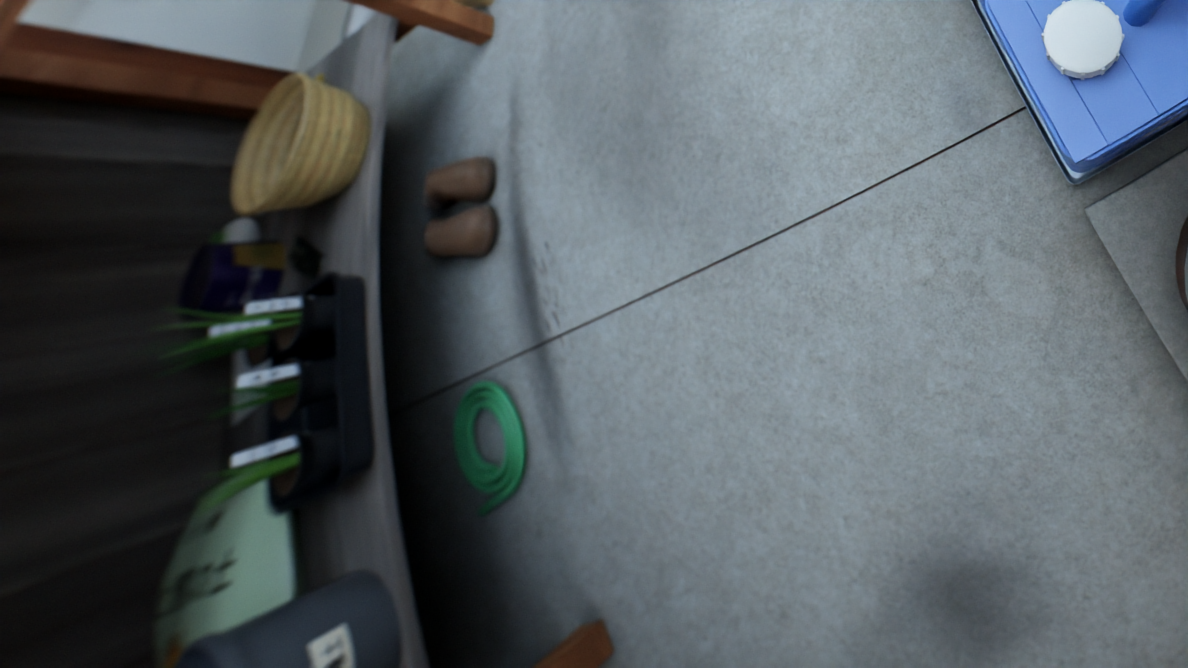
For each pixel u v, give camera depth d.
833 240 0.640
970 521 0.484
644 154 0.669
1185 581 0.445
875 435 0.530
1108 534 0.480
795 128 0.702
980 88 0.734
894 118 0.714
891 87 0.732
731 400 0.529
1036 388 0.570
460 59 0.714
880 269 0.628
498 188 0.615
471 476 0.389
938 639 0.398
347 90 0.462
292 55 0.574
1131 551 0.468
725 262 0.614
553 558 0.368
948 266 0.634
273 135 0.342
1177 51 0.408
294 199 0.315
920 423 0.542
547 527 0.388
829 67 0.741
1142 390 0.569
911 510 0.485
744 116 0.705
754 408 0.528
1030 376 0.577
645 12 0.771
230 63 0.389
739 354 0.560
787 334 0.580
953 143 0.702
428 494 0.364
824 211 0.663
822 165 0.682
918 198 0.670
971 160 0.693
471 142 0.644
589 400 0.492
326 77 0.469
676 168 0.665
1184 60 0.405
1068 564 0.459
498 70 0.710
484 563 0.339
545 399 0.478
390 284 0.502
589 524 0.405
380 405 0.291
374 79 0.475
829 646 0.378
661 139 0.682
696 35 0.756
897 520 0.477
